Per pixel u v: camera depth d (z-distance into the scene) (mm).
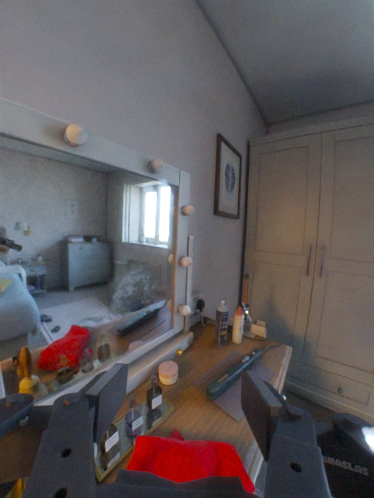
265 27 857
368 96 1243
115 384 80
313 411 1062
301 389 1182
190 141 801
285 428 50
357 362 978
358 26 789
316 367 1130
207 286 1025
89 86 432
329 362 1067
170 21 630
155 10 565
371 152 925
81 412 52
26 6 305
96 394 65
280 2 731
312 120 1574
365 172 950
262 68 1140
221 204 1067
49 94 363
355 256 997
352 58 962
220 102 1000
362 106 1328
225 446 320
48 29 338
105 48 448
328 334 1082
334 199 1056
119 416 396
